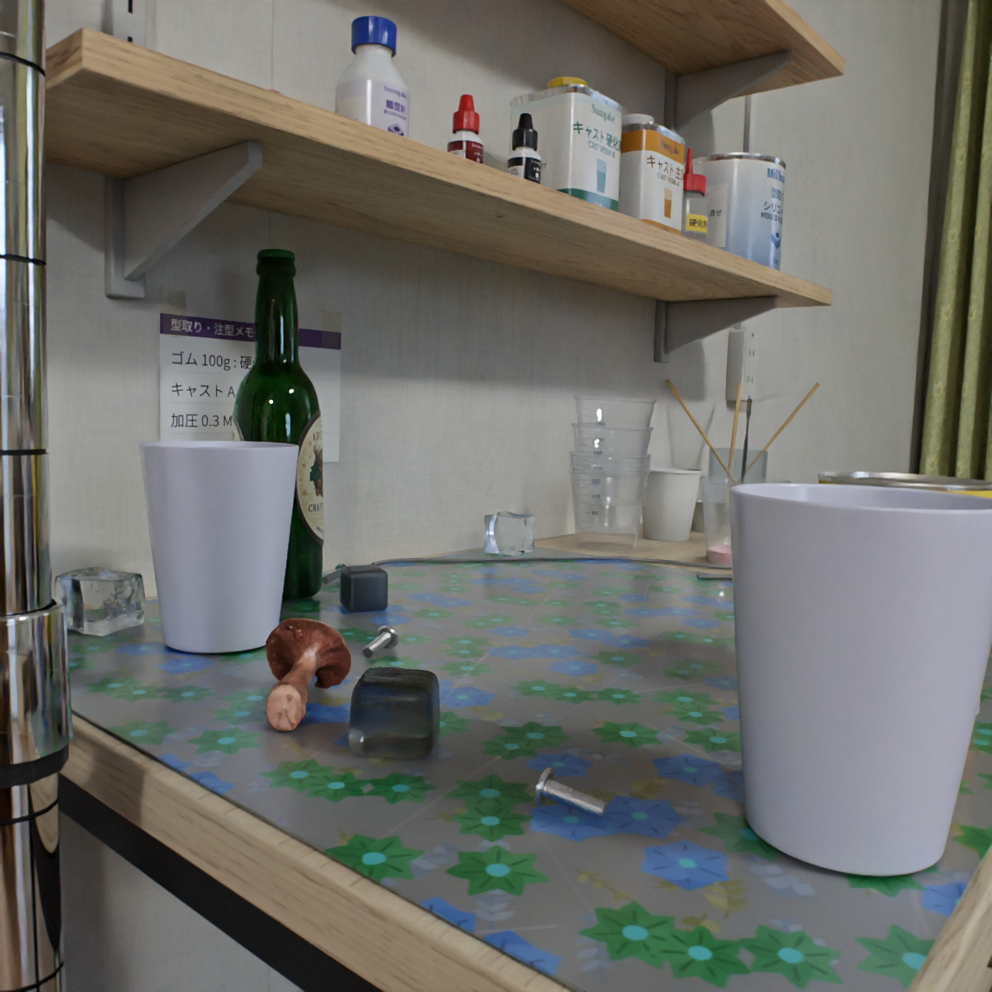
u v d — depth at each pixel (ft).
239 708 1.185
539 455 2.889
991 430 5.760
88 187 1.701
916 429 6.307
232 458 1.373
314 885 0.793
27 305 0.747
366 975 0.752
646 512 2.962
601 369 3.125
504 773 1.000
